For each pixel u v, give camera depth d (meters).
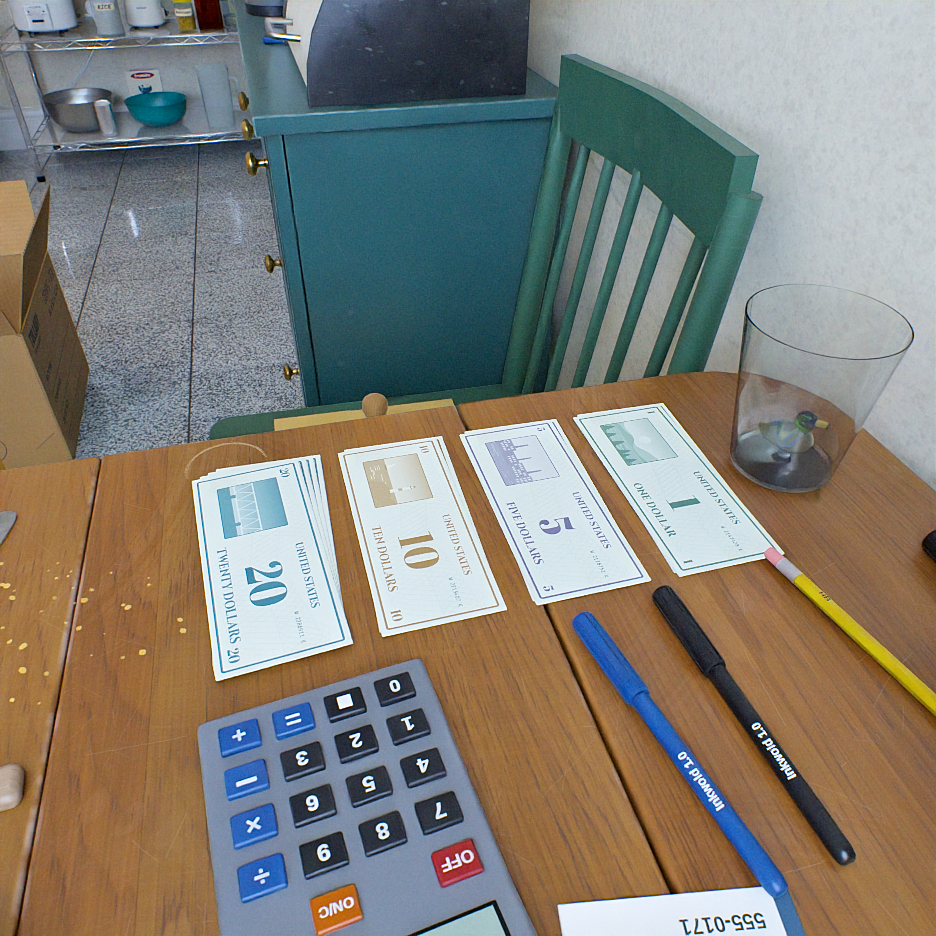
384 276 1.015
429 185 0.957
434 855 0.288
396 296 1.037
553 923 0.284
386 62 0.869
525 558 0.427
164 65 3.399
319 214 0.943
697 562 0.426
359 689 0.345
